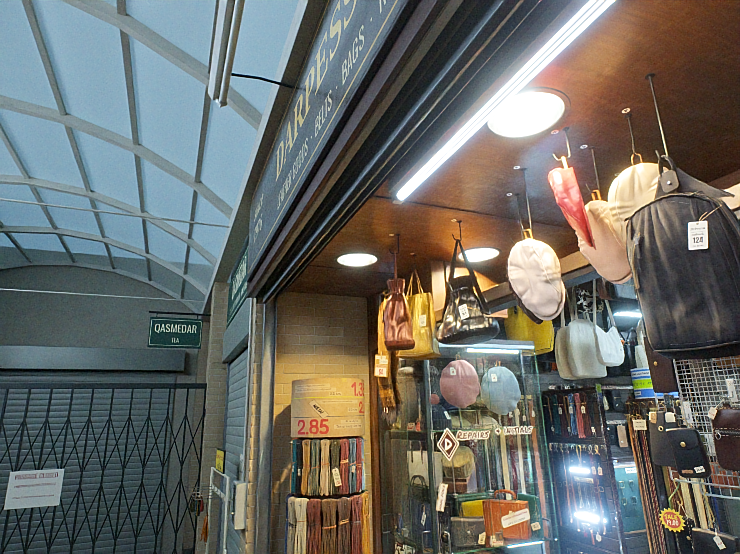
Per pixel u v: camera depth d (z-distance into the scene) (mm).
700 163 1671
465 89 1269
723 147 1573
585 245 1496
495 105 1194
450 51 1041
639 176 1280
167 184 4140
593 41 1108
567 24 976
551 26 1008
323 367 3132
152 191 4399
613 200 1318
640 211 1120
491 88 1193
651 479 2863
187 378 7088
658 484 2829
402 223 2112
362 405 2731
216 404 4756
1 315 6418
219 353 4898
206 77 2624
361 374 3223
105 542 6164
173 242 5365
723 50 1148
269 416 2913
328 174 1551
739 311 940
